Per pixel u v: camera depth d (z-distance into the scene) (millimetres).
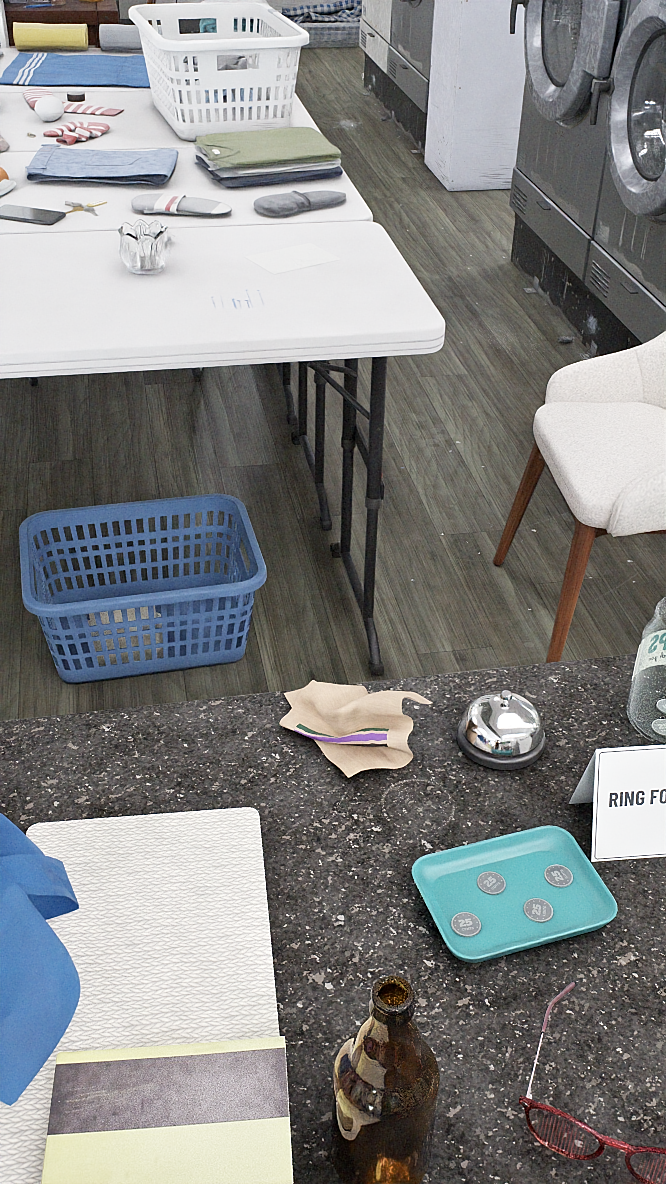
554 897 988
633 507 2352
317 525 3180
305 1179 795
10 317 2143
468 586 2962
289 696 1184
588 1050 878
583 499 2429
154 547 2830
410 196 5546
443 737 1151
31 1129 815
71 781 1091
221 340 2085
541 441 2678
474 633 2804
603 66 3659
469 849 1014
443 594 2931
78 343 2058
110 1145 788
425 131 6021
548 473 3438
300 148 2872
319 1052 871
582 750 1141
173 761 1116
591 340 4115
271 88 3076
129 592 2868
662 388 2744
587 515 2429
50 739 1137
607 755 999
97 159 2859
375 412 2400
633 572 3029
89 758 1117
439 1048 876
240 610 2579
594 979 928
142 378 3895
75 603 2446
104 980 912
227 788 1088
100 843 1025
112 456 3463
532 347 4167
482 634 2801
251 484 3350
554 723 1171
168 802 1072
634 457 2514
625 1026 895
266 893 990
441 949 947
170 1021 885
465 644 2768
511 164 5594
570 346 4181
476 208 5421
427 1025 891
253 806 1070
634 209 3472
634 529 2396
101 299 2223
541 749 1124
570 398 2783
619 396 2777
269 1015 890
